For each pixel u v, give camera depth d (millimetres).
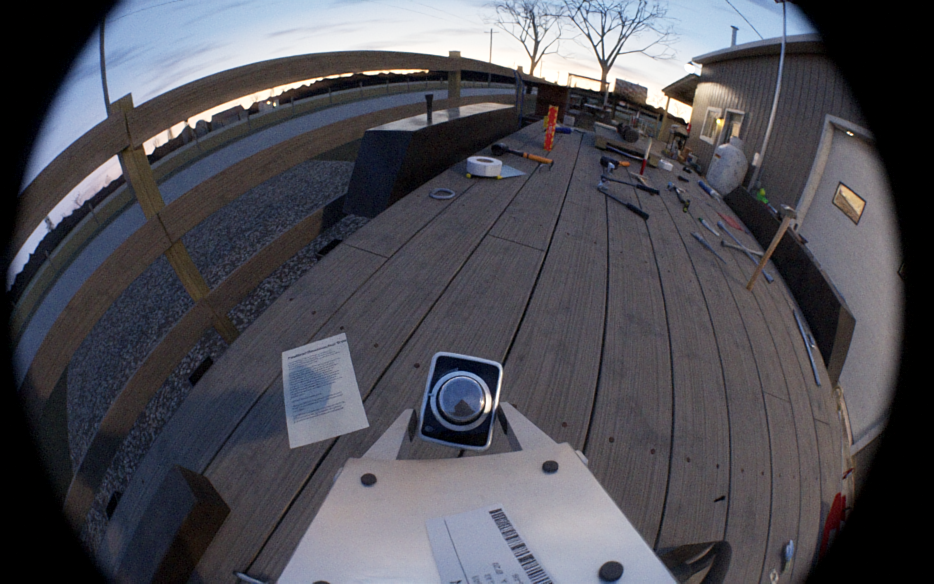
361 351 502
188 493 191
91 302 304
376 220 853
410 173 1045
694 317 570
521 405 432
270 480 309
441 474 89
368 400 433
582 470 79
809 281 560
